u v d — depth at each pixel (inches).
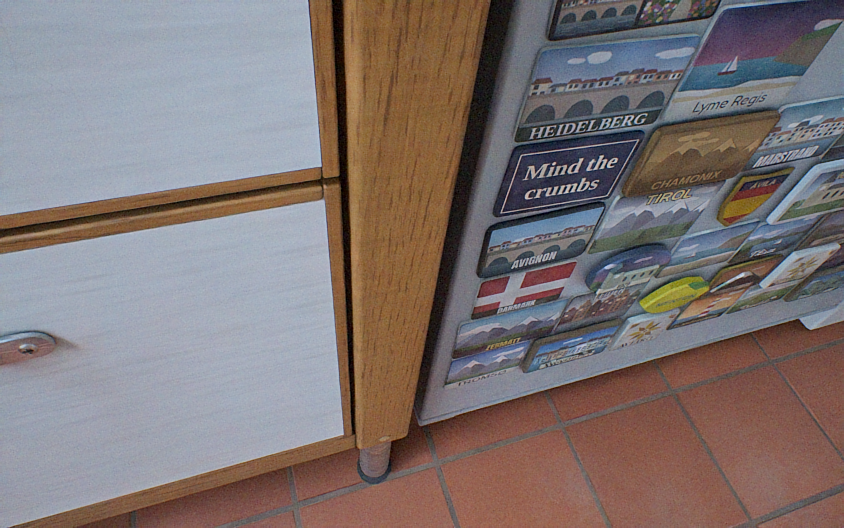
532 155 10.26
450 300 14.05
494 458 23.94
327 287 10.27
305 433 15.77
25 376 9.59
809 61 10.57
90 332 9.18
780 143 12.63
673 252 15.58
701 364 27.65
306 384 13.26
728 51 9.65
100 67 5.76
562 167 10.84
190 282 8.95
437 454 23.88
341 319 11.32
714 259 16.83
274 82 6.53
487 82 9.18
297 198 8.17
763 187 13.94
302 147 7.44
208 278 9.01
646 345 21.94
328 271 9.88
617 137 10.63
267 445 15.61
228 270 9.01
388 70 6.73
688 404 26.25
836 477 24.70
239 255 8.79
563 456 24.24
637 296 17.29
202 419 13.04
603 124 10.18
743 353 28.24
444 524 22.17
